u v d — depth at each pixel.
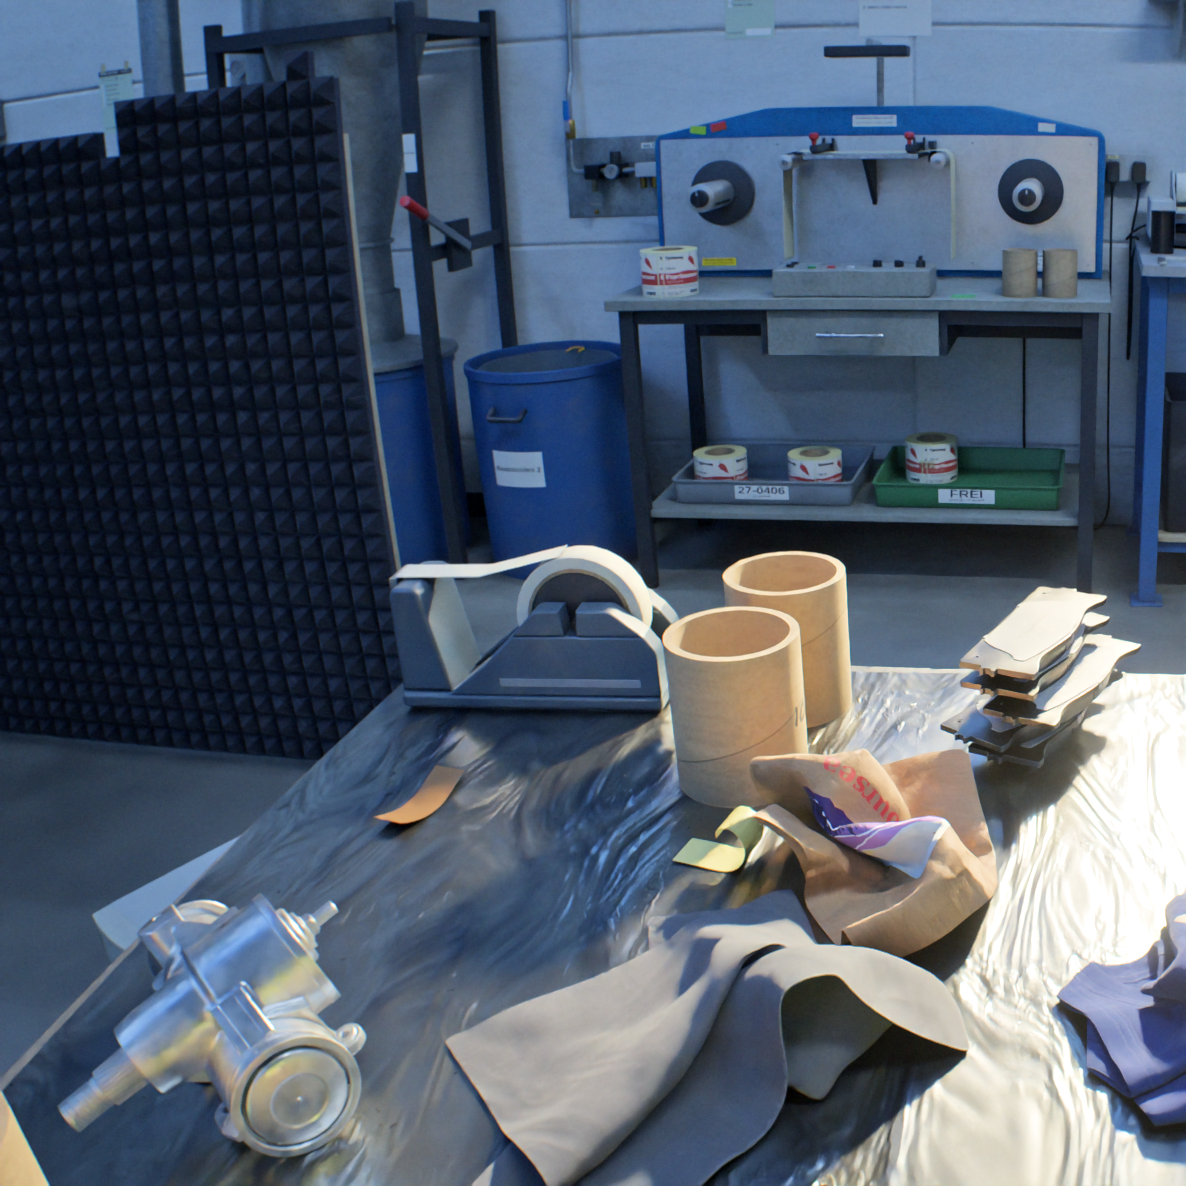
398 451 3.411
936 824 0.701
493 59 3.457
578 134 3.608
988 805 0.817
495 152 3.547
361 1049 0.569
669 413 3.913
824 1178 0.518
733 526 3.947
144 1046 0.472
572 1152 0.493
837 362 3.847
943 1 3.464
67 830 2.151
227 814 2.260
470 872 0.720
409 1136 0.519
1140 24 3.477
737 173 3.389
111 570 2.299
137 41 3.482
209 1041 0.491
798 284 3.131
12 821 2.158
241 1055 0.480
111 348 2.116
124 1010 0.571
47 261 2.061
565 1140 0.497
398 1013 0.597
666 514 3.386
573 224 3.706
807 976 0.548
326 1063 0.501
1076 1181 0.521
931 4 3.467
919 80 3.546
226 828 2.213
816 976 0.549
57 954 1.802
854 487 3.464
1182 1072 0.571
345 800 0.787
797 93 3.563
